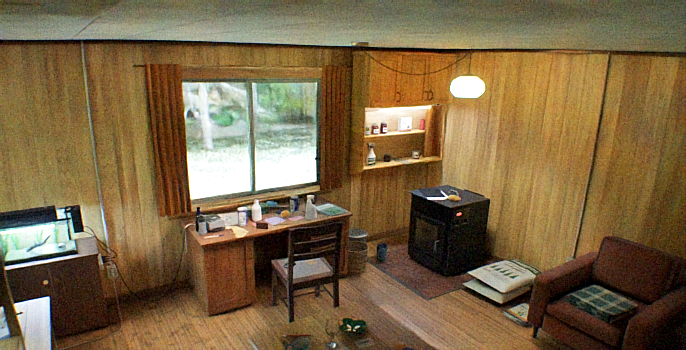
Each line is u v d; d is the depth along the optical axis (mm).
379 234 5127
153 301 3759
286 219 3827
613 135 3445
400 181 5107
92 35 2466
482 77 4440
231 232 3528
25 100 2995
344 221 4013
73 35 2409
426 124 4823
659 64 3077
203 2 921
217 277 3469
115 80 3284
